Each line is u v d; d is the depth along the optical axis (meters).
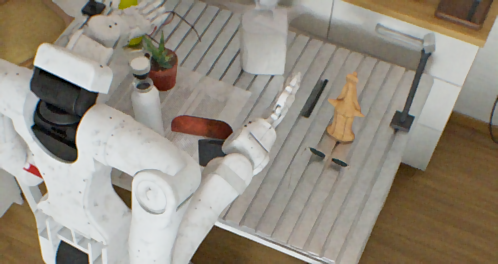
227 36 2.053
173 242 1.244
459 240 2.525
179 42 2.038
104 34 1.515
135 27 1.635
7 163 1.441
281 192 1.759
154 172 1.133
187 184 1.171
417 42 2.065
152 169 1.140
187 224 1.383
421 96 1.938
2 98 1.203
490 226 2.559
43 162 1.288
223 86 1.947
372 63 2.003
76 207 1.353
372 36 2.126
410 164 2.540
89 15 2.092
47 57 1.145
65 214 1.401
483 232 2.545
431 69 2.125
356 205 1.741
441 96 2.197
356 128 1.874
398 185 2.651
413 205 2.603
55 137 1.224
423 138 2.394
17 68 1.215
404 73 2.000
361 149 1.836
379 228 2.547
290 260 2.471
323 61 2.004
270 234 1.693
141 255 1.237
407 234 2.536
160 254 1.238
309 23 2.203
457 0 2.007
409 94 1.778
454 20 1.957
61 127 1.171
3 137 1.371
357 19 2.099
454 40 1.997
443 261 2.478
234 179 1.421
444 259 2.482
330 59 2.023
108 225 1.396
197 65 2.002
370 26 2.098
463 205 2.607
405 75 1.996
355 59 2.010
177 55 2.008
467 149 2.748
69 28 2.061
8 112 1.219
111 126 1.145
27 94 1.185
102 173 1.301
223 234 2.524
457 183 2.660
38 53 1.149
